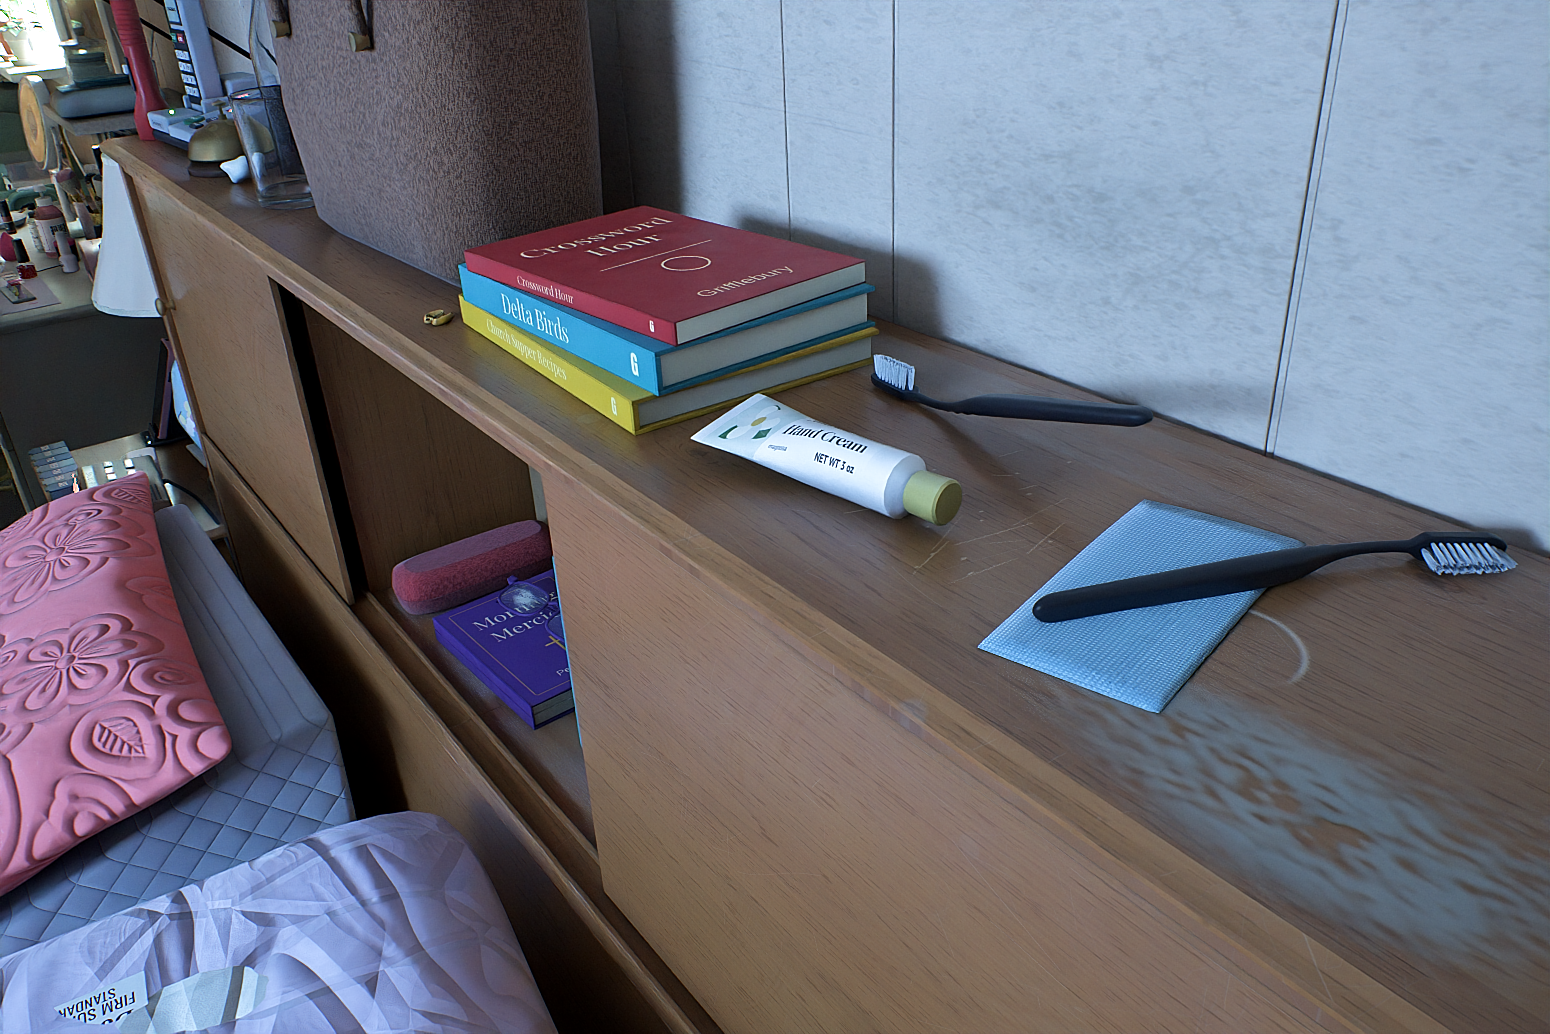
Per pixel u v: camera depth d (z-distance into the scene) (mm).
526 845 881
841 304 631
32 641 1107
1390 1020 276
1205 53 501
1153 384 577
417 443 1153
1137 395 587
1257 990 320
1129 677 388
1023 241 616
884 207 694
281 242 934
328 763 1110
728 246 674
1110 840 333
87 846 1032
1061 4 552
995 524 485
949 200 650
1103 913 388
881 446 492
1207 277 534
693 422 589
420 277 832
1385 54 443
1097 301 589
